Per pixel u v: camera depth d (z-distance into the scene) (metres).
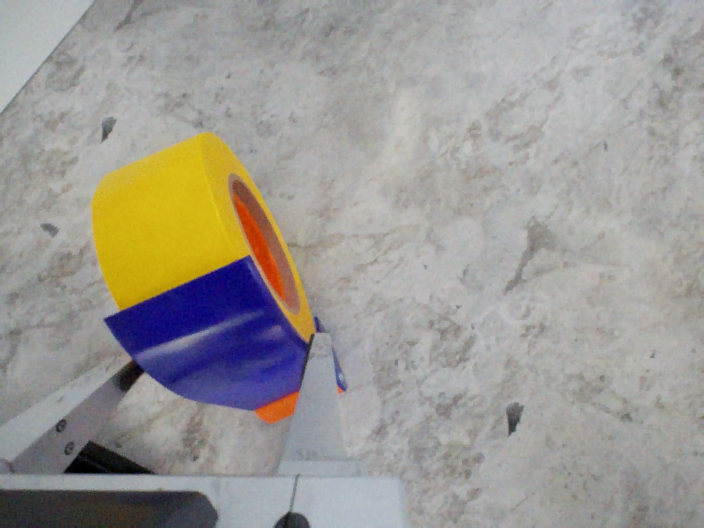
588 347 0.237
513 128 0.259
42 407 0.111
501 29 0.270
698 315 0.237
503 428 0.233
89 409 0.117
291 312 0.175
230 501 0.061
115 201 0.134
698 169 0.250
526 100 0.261
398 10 0.275
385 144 0.262
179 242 0.126
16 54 0.265
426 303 0.246
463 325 0.243
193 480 0.064
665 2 0.267
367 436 0.236
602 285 0.242
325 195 0.259
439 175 0.257
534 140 0.257
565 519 0.225
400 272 0.249
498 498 0.228
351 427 0.237
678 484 0.225
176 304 0.123
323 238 0.255
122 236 0.128
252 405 0.193
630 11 0.267
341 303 0.248
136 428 0.243
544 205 0.251
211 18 0.281
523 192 0.253
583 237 0.247
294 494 0.061
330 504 0.060
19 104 0.279
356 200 0.257
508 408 0.235
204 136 0.155
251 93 0.272
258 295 0.127
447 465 0.232
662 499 0.224
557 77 0.263
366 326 0.246
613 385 0.234
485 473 0.230
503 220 0.251
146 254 0.126
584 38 0.266
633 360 0.235
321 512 0.059
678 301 0.239
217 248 0.126
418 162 0.259
